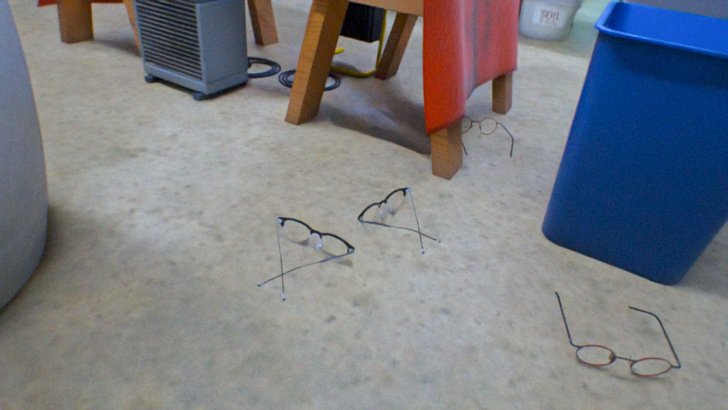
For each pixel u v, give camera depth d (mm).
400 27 1392
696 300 732
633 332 657
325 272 695
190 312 602
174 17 1247
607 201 733
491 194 947
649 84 625
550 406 541
